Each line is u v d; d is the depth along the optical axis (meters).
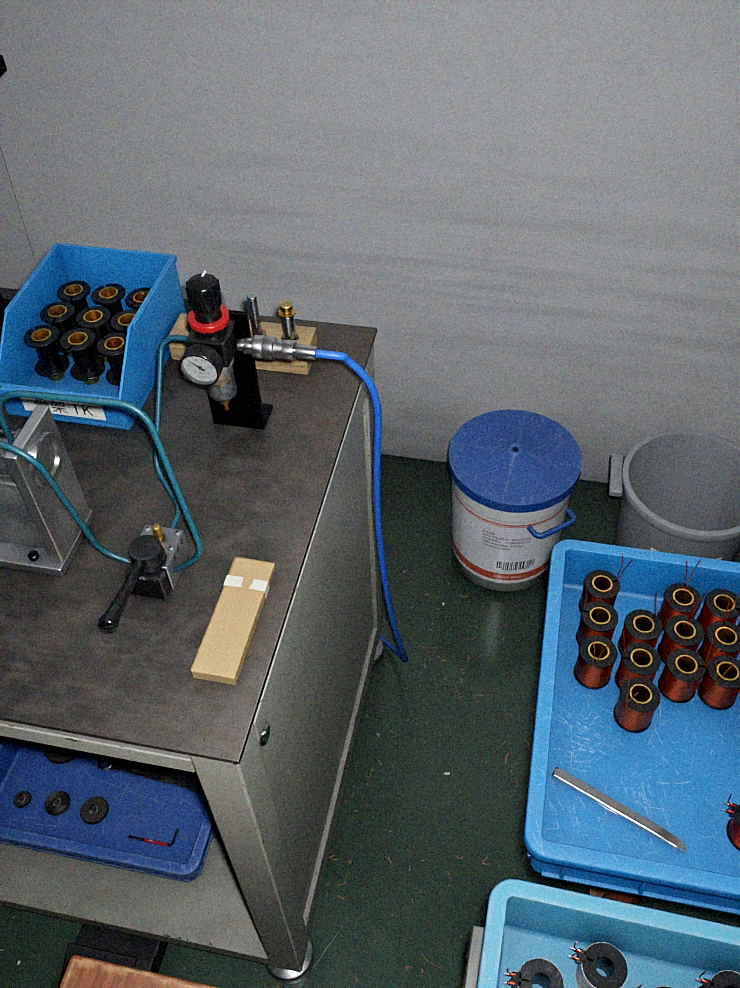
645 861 0.826
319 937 1.354
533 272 1.591
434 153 1.466
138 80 1.477
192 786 1.402
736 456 1.581
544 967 0.816
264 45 1.393
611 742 0.975
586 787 0.935
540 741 0.905
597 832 0.912
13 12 1.436
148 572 0.859
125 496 0.976
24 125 1.582
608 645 0.984
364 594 1.421
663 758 0.962
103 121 1.545
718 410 1.730
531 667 1.644
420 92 1.398
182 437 1.032
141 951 1.305
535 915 0.838
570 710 1.002
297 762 1.077
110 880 1.330
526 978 0.811
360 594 1.381
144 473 0.997
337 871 1.417
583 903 0.808
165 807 1.387
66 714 0.807
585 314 1.633
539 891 0.816
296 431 1.033
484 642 1.682
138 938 1.317
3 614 0.879
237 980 1.319
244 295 1.759
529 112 1.386
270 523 0.945
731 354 1.632
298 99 1.446
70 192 1.665
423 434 1.937
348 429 1.075
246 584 0.879
